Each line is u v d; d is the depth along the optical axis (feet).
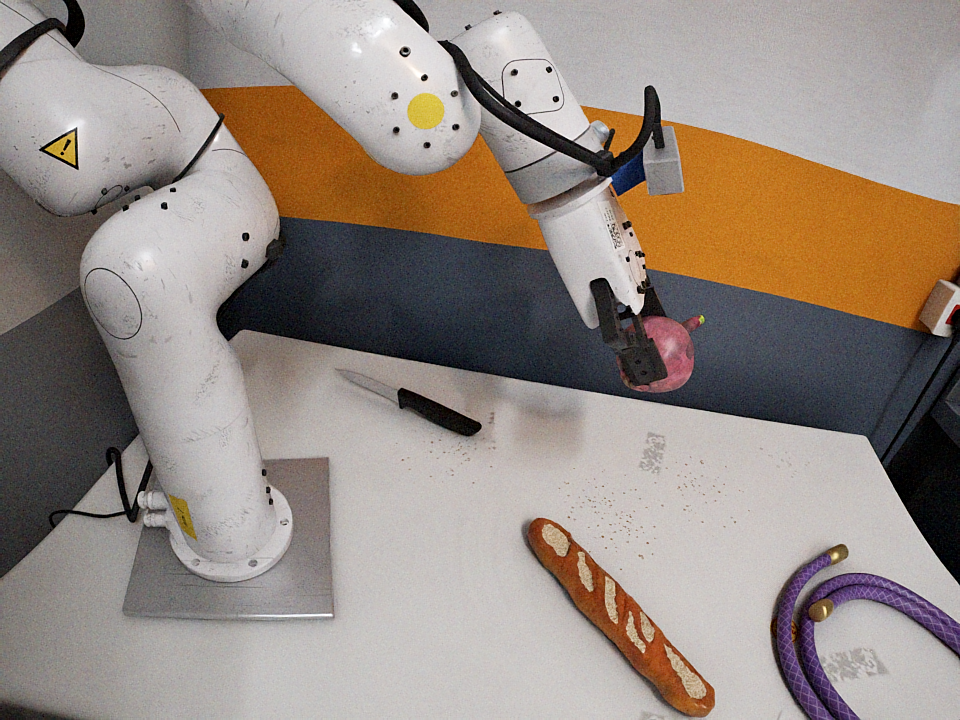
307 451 1.860
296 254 2.573
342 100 0.865
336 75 0.839
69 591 1.185
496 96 0.936
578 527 1.680
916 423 2.400
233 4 0.859
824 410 2.483
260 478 1.345
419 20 0.898
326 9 0.798
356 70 0.840
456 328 2.633
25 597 1.149
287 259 2.597
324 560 1.441
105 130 0.827
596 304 1.254
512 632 1.333
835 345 2.284
